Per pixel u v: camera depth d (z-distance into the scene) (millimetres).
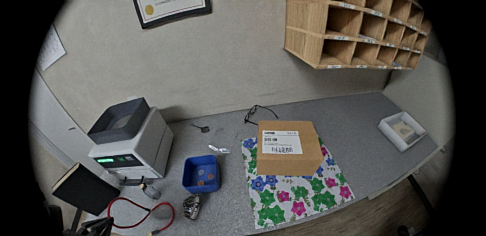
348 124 635
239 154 580
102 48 431
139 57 510
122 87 585
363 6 255
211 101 740
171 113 753
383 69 707
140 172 461
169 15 416
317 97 819
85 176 317
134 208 415
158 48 505
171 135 659
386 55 403
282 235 967
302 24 392
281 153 423
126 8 360
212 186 427
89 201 335
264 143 459
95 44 408
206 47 544
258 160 425
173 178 514
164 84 626
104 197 391
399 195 933
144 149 426
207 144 635
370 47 378
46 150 757
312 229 960
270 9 464
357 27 302
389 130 513
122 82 567
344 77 732
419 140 469
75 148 913
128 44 459
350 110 713
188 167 511
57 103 504
